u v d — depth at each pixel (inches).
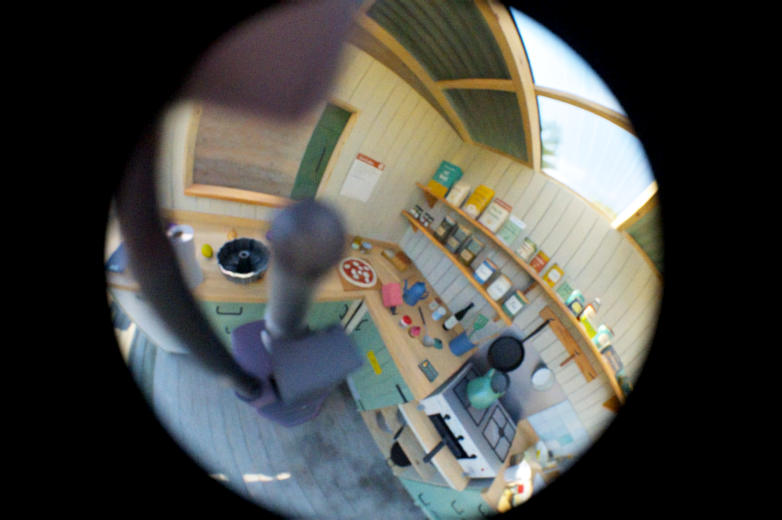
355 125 28.46
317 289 7.83
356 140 31.11
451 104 34.12
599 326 13.42
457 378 26.38
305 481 13.42
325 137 30.67
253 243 25.72
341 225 6.18
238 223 29.15
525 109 14.42
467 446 14.82
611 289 12.50
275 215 5.20
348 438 29.63
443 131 37.30
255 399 9.34
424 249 53.24
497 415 20.37
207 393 18.09
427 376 24.95
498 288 29.05
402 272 50.45
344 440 28.65
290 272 5.58
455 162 45.00
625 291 9.52
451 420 19.00
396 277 46.95
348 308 38.18
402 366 25.47
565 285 18.03
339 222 6.10
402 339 30.60
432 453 15.05
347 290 33.87
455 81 22.45
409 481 17.29
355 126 28.63
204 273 17.39
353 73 19.54
